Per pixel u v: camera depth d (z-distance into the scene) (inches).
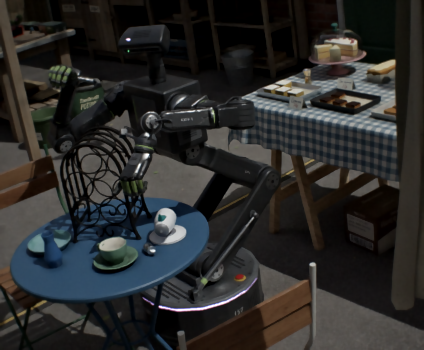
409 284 43.90
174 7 302.29
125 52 99.52
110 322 123.55
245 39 275.98
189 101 95.43
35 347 119.28
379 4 221.59
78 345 118.28
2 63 215.44
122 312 126.01
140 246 87.34
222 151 108.43
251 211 112.61
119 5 296.04
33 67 328.57
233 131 135.78
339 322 113.63
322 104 121.87
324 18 241.33
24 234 161.87
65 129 104.98
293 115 122.43
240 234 110.99
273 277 129.50
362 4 226.78
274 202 140.63
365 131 111.12
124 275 81.33
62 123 103.55
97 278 81.56
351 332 110.65
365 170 113.20
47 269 85.24
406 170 41.75
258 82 246.87
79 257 86.95
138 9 302.81
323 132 117.92
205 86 252.07
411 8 39.25
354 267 128.25
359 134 112.19
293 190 144.63
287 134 124.31
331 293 121.73
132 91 103.89
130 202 93.99
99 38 309.68
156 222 86.09
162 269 81.37
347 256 132.18
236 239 110.71
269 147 128.55
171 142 100.41
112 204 100.20
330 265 130.22
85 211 93.94
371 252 131.98
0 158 214.40
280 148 127.29
